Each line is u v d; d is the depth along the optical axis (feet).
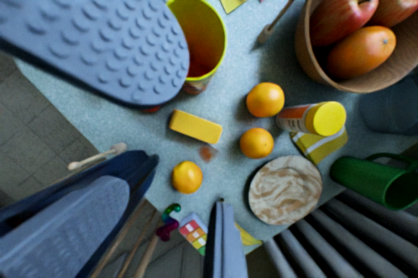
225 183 0.980
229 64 0.818
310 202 1.004
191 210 1.005
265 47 0.813
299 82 0.869
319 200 1.069
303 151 0.950
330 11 0.586
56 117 3.062
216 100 0.856
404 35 0.695
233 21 0.773
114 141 0.863
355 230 1.139
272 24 0.671
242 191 1.003
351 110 0.934
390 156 0.854
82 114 0.817
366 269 0.953
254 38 0.798
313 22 0.661
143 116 0.844
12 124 3.027
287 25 0.797
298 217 1.019
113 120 0.836
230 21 0.772
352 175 0.859
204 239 0.966
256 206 0.978
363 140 0.988
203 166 0.941
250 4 0.761
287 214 1.019
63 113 0.808
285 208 1.033
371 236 0.948
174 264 2.573
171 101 0.838
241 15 0.769
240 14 0.768
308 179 0.972
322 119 0.602
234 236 0.183
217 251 0.164
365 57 0.614
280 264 1.097
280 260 1.124
